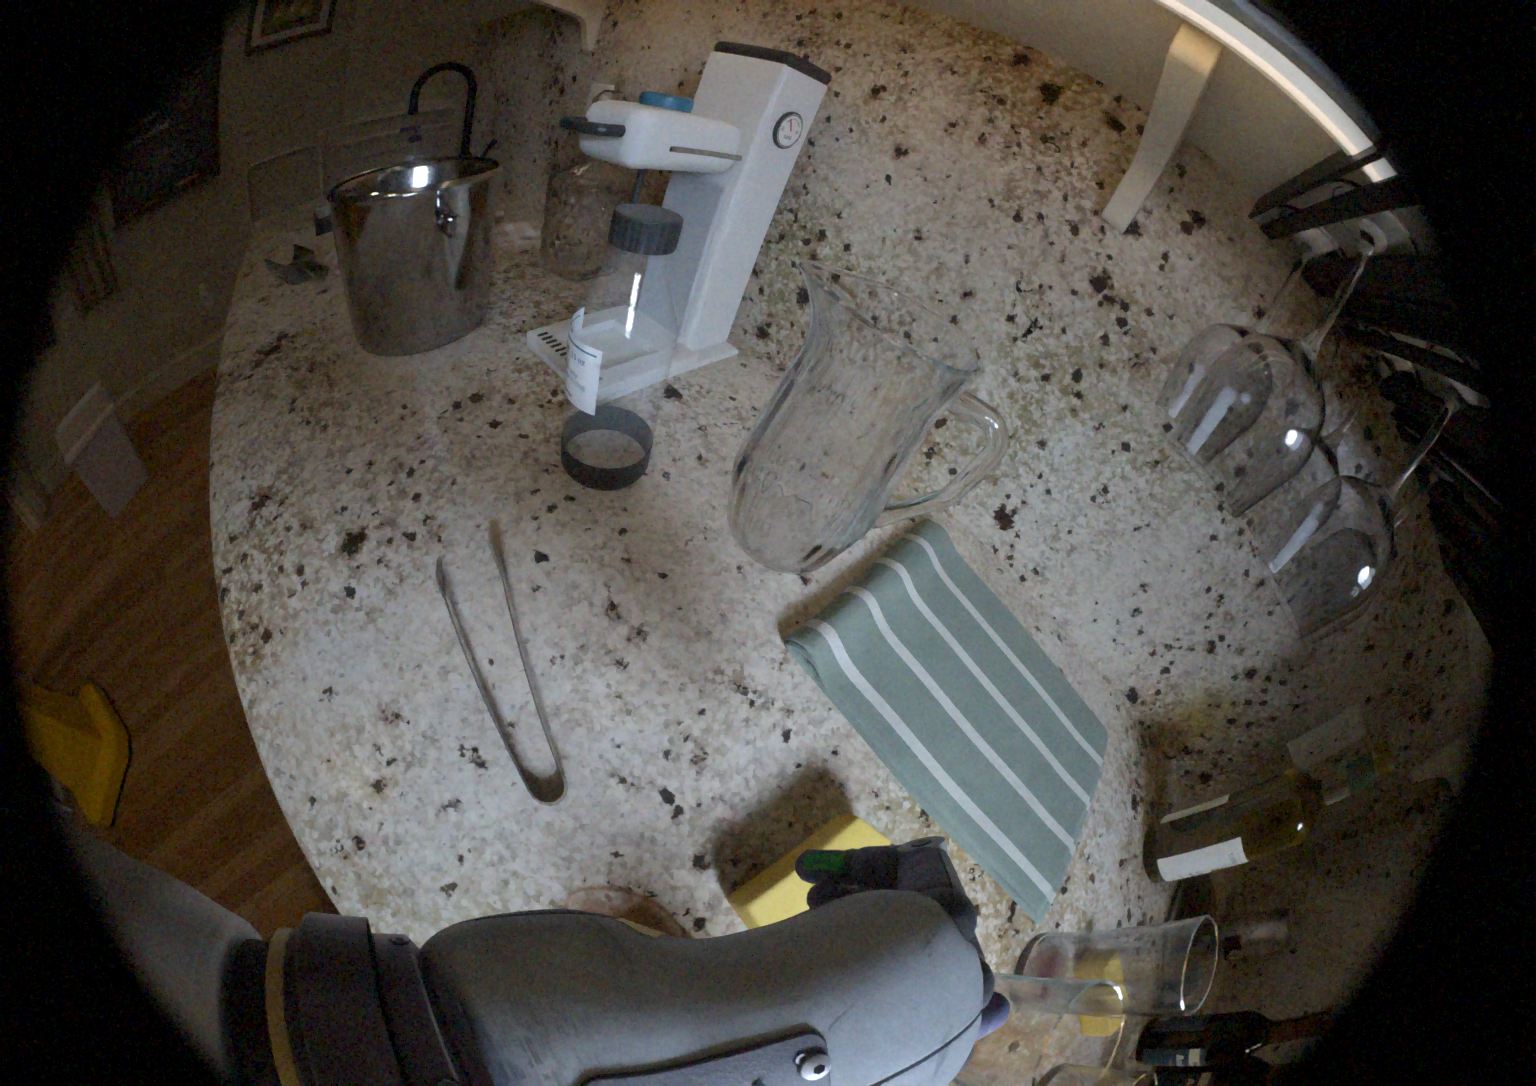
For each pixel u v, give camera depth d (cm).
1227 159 10.9
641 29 33.6
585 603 28.4
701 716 26.8
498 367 38.2
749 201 34.4
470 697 22.4
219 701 60.7
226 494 20.3
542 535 30.1
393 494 27.2
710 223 34.9
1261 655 25.9
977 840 25.9
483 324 41.4
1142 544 33.5
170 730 45.4
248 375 26.2
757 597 33.1
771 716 28.2
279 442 24.8
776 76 23.2
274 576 20.0
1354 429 12.6
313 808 14.5
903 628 35.1
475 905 15.9
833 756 27.8
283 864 50.2
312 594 20.9
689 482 37.4
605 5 32.3
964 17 17.0
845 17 22.9
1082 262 26.2
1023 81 19.2
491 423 34.1
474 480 30.5
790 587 34.6
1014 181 25.9
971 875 24.9
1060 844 27.1
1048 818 28.5
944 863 9.9
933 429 44.5
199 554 74.4
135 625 48.2
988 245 30.9
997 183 27.0
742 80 24.7
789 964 5.5
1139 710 39.5
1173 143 11.6
